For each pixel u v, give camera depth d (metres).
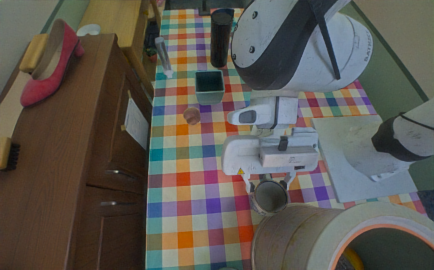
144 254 0.588
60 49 0.404
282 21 0.120
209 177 0.443
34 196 0.293
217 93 0.449
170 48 0.632
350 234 0.189
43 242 0.264
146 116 0.755
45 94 0.370
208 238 0.386
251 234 0.391
